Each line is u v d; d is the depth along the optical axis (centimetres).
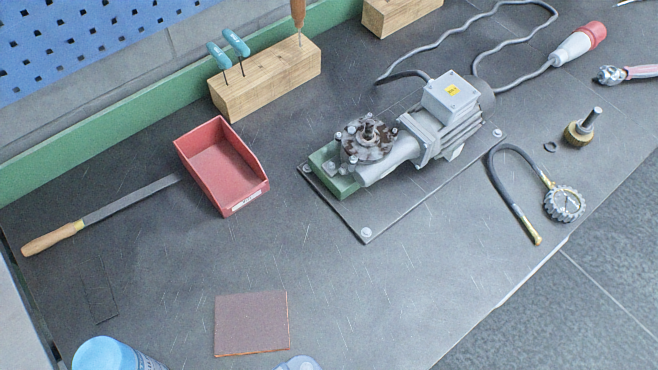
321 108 98.2
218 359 71.5
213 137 90.5
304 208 85.7
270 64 94.7
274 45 97.7
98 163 89.8
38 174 84.5
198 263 79.6
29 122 79.2
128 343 72.3
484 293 77.9
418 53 107.5
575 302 168.8
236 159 90.5
